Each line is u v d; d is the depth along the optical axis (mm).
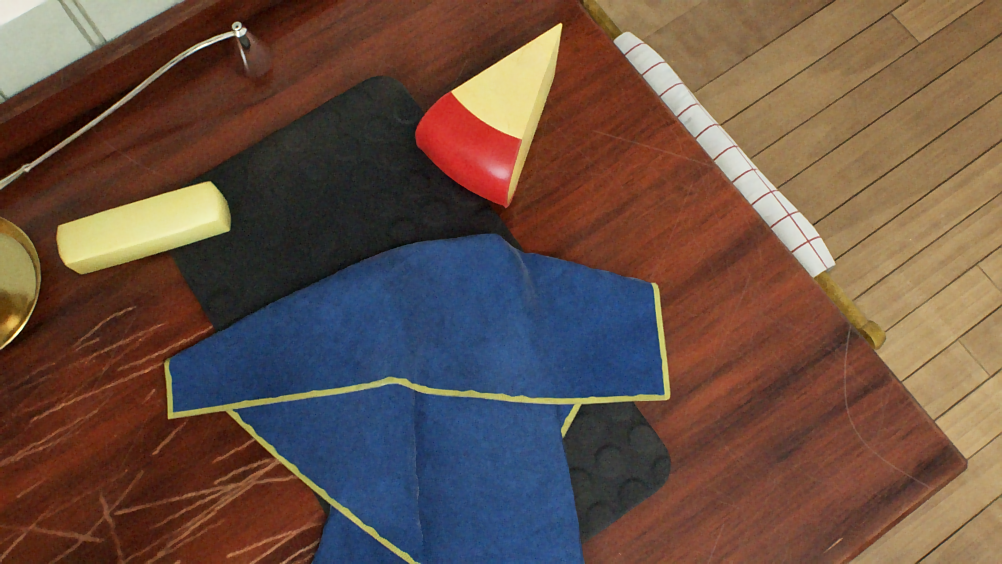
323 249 735
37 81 741
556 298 717
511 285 702
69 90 742
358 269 713
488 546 659
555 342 706
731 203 750
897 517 674
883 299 1681
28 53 713
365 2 809
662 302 724
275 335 708
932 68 1825
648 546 668
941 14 1862
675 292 727
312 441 687
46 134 767
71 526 675
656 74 891
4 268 734
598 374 699
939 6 1868
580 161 762
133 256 725
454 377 698
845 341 714
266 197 749
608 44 795
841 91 1810
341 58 792
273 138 765
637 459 684
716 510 676
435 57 792
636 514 675
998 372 1639
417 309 704
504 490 671
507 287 702
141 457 690
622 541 670
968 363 1644
